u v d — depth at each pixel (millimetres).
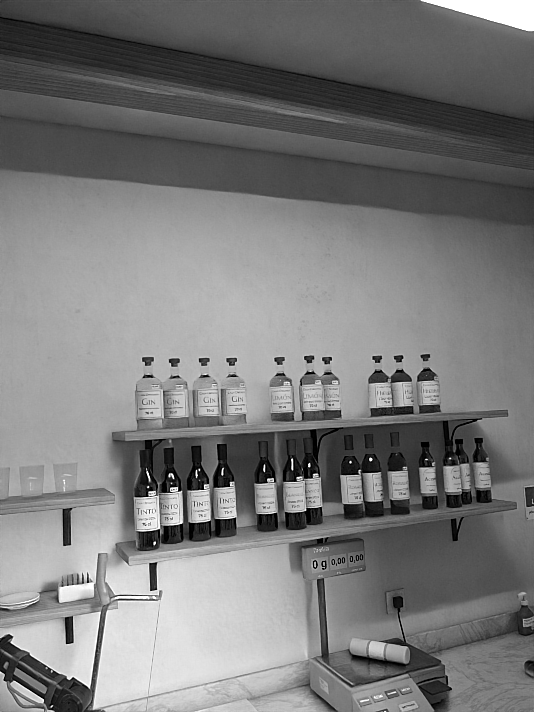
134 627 1944
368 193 2514
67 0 1453
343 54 1738
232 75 1730
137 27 1569
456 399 2567
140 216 2116
